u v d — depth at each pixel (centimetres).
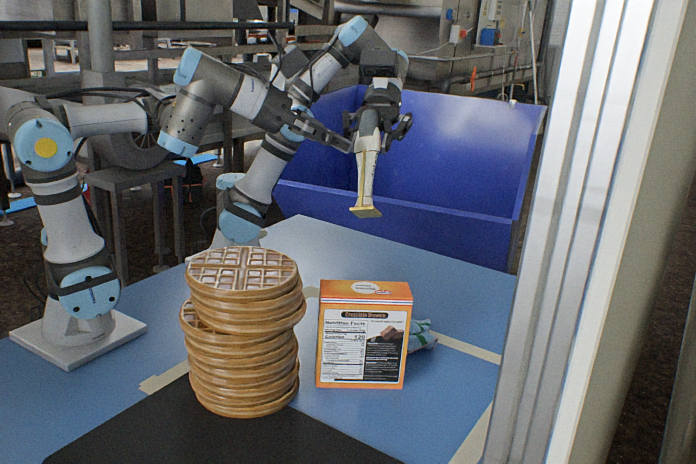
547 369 18.0
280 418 94.8
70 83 357.2
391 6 508.9
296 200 265.2
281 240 164.2
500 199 340.7
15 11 254.0
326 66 130.5
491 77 610.6
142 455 85.5
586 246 16.3
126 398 97.6
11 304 264.6
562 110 15.7
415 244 268.4
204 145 338.6
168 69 416.7
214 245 143.2
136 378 102.7
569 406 17.9
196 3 298.4
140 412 94.0
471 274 151.3
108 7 231.5
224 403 93.1
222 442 89.0
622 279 18.7
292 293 91.3
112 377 102.5
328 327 99.2
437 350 117.1
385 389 104.3
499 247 246.0
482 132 331.9
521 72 703.3
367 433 93.4
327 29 388.8
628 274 20.6
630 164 15.1
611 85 14.9
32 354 107.3
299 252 157.3
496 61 619.6
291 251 157.6
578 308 16.9
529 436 19.0
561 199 16.6
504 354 18.6
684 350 245.1
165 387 100.3
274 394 95.2
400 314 99.0
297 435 91.4
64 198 88.9
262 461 85.9
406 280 145.6
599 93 15.5
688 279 337.8
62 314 106.4
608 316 17.6
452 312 132.0
